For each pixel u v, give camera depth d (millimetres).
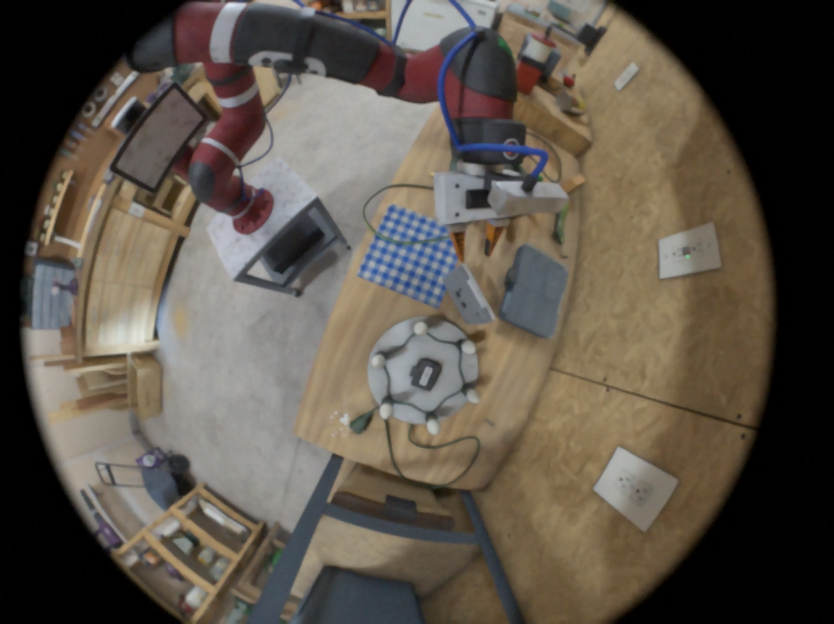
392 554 288
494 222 285
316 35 94
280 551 904
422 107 1293
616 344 278
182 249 1251
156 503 627
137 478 684
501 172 215
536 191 155
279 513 1165
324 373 464
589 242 428
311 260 1034
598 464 205
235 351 1220
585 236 448
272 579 112
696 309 114
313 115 1294
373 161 1268
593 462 217
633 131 211
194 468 1172
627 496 116
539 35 170
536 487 304
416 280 469
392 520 400
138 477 704
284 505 1171
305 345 1222
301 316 1229
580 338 390
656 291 203
